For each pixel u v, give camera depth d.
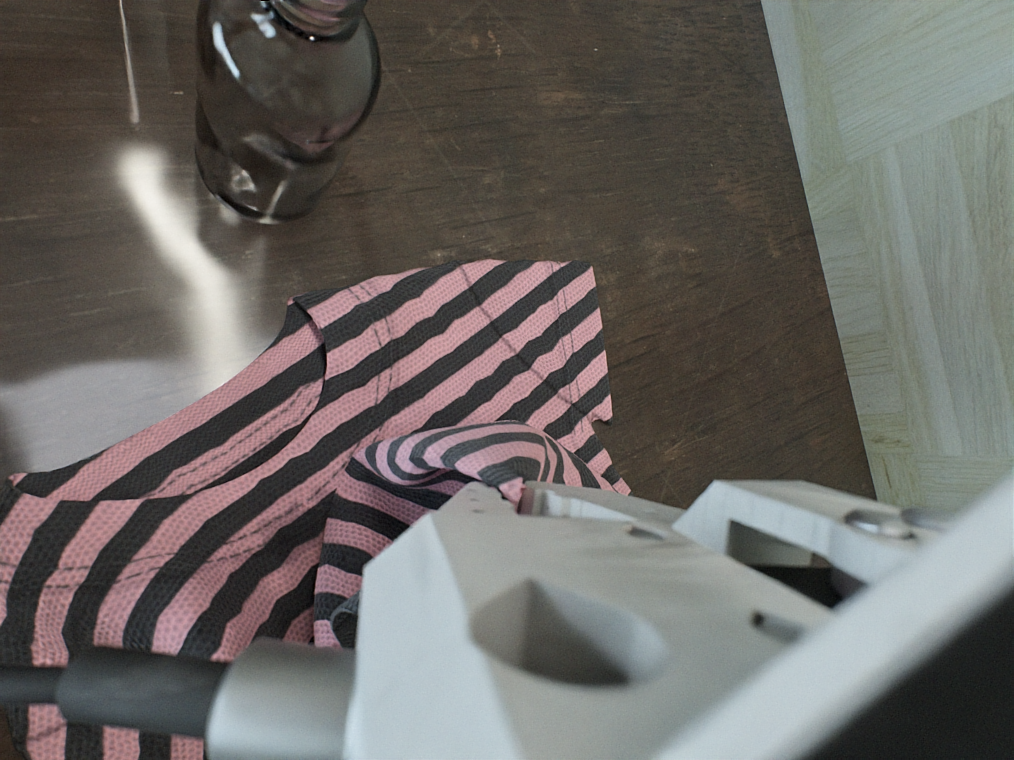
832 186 0.312
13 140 0.155
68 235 0.159
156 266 0.168
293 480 0.179
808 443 0.308
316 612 0.161
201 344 0.172
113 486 0.158
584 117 0.252
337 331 0.181
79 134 0.162
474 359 0.213
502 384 0.218
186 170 0.174
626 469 0.246
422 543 0.052
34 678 0.051
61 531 0.146
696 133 0.286
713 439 0.273
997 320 0.266
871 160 0.293
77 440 0.156
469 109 0.224
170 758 0.158
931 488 0.308
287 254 0.186
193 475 0.167
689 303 0.273
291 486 0.179
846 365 0.330
